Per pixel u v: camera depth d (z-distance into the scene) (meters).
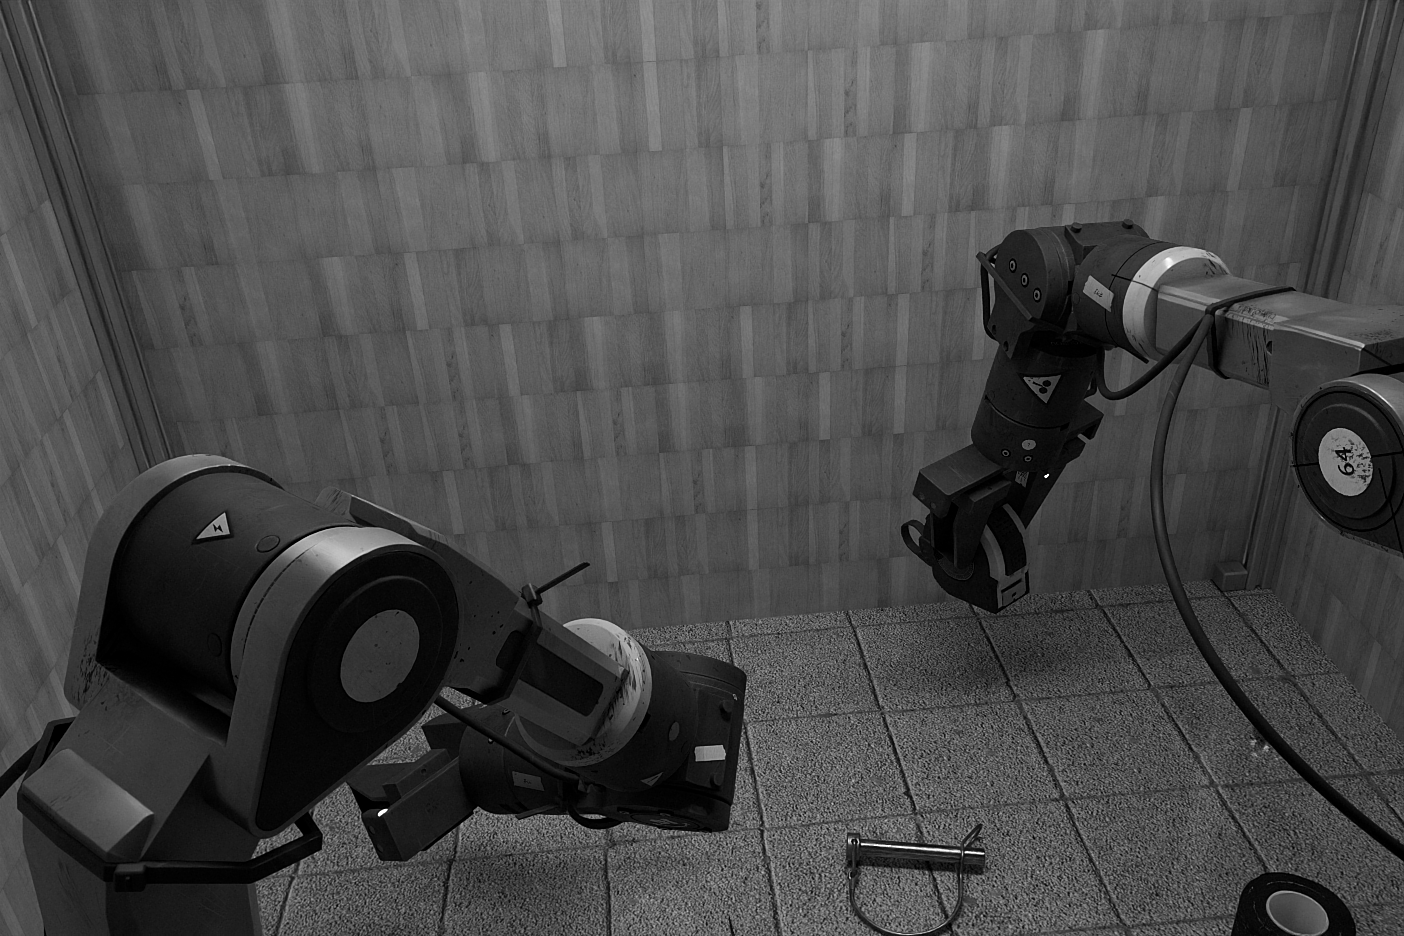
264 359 0.836
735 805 0.803
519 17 0.740
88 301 0.786
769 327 0.855
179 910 0.318
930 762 0.830
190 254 0.796
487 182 0.788
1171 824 0.773
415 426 0.870
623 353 0.855
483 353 0.847
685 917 0.727
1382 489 0.444
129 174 0.768
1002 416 0.737
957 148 0.803
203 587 0.320
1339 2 0.778
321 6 0.729
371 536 0.320
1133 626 0.949
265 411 0.855
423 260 0.810
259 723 0.301
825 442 0.905
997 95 0.788
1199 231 0.846
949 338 0.871
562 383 0.863
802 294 0.845
